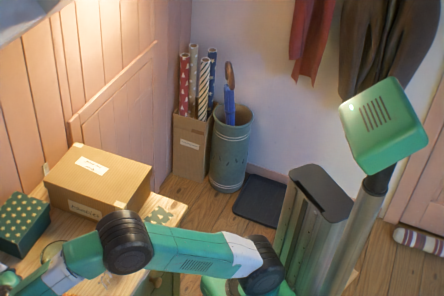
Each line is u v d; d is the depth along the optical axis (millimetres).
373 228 2500
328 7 1894
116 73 1814
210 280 1301
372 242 2430
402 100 777
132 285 1298
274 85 2347
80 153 1498
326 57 2141
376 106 808
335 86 2209
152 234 982
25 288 942
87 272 936
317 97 2286
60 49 1442
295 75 2195
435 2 1680
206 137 2476
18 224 1321
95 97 1707
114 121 1896
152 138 2300
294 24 1977
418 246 2363
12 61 1259
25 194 1405
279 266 1160
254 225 2479
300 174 1176
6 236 1287
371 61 1918
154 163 2423
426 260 2354
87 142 1748
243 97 2468
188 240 1039
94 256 922
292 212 1205
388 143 750
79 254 927
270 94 2388
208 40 2348
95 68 1664
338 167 2479
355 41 1887
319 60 2087
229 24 2247
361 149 774
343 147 2392
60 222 1442
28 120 1409
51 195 1448
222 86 2481
